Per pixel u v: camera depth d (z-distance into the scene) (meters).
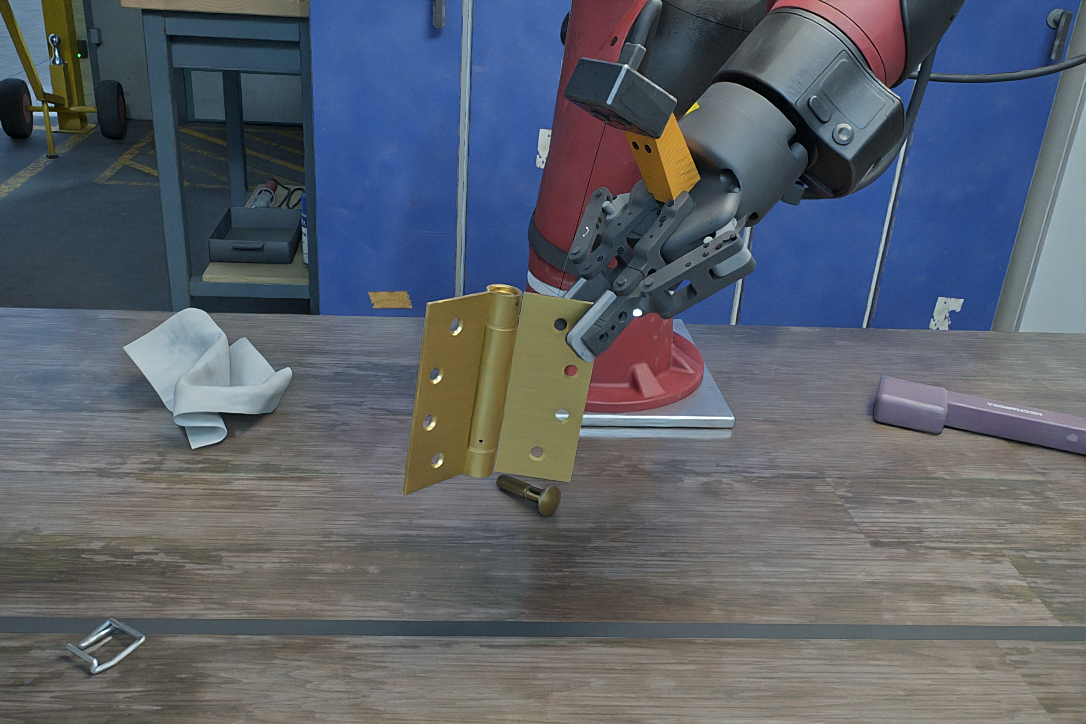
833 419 0.915
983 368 1.039
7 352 0.934
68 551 0.674
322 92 1.924
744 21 0.745
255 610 0.632
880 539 0.746
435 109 1.955
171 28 2.375
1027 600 0.690
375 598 0.649
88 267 3.179
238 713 0.554
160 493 0.742
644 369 0.900
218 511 0.726
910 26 0.573
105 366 0.921
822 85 0.563
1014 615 0.674
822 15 0.569
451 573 0.678
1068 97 2.061
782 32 0.573
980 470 0.848
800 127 0.573
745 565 0.706
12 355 0.929
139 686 0.568
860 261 2.169
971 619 0.668
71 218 3.595
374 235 2.054
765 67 0.566
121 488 0.745
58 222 3.548
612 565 0.697
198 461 0.785
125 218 3.632
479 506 0.752
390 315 2.132
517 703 0.574
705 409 0.893
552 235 0.864
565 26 0.849
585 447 0.841
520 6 1.886
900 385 0.922
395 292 2.110
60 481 0.748
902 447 0.875
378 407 0.882
